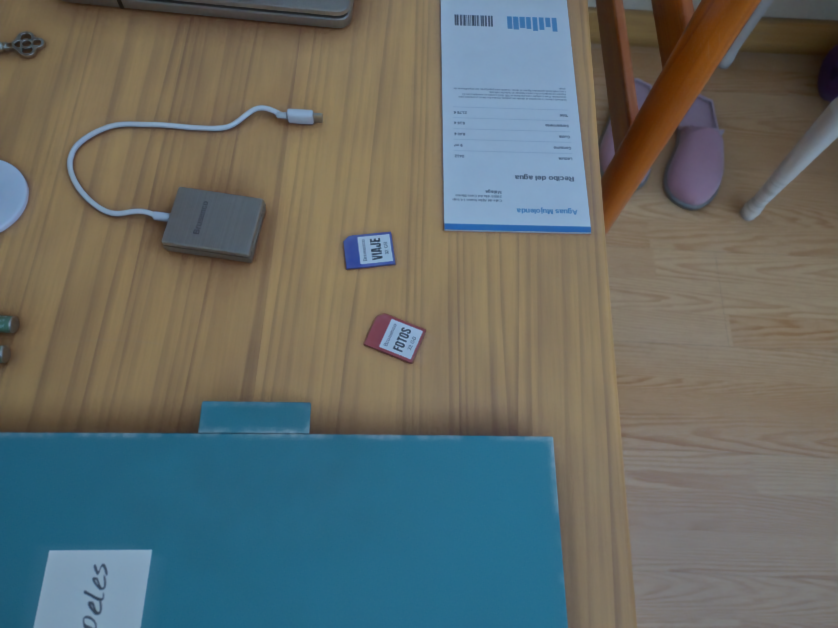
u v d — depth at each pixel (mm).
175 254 451
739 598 1098
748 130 1455
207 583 351
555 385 429
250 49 520
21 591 346
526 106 509
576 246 468
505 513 371
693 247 1340
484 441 386
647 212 1366
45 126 484
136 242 453
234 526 362
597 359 437
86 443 375
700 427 1202
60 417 407
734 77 1508
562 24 541
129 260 448
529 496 375
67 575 349
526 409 423
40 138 480
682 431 1198
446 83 514
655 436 1192
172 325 433
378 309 443
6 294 435
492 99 510
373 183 480
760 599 1099
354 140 493
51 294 437
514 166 488
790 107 1483
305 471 375
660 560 1114
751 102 1484
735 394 1228
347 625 347
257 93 504
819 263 1339
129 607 345
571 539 395
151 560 354
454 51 526
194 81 506
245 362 426
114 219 459
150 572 352
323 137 492
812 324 1289
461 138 495
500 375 430
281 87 507
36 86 497
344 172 482
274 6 515
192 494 367
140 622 343
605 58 746
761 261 1335
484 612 352
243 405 387
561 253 466
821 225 1373
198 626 344
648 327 1270
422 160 489
